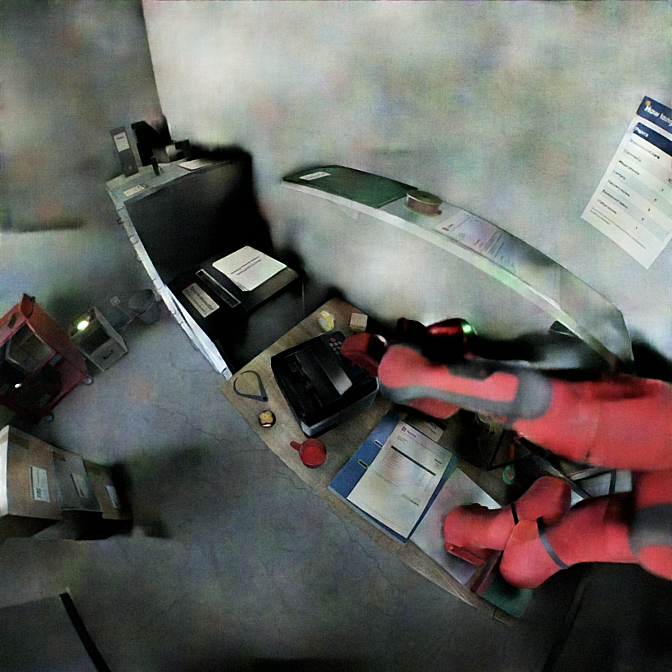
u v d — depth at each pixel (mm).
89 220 1239
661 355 282
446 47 276
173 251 968
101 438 1312
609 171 228
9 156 504
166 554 940
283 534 1113
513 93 271
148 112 1077
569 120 229
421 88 389
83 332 1338
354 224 846
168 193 786
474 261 405
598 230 315
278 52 490
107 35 472
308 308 1479
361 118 545
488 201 484
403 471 631
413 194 487
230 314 856
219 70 657
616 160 204
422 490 594
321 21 350
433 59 315
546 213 393
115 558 835
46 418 1240
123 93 840
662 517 63
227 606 807
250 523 1136
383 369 354
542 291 343
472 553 486
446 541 538
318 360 757
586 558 159
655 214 190
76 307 1478
